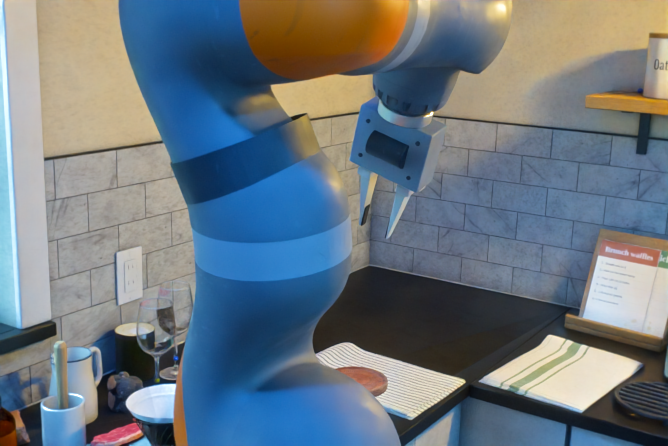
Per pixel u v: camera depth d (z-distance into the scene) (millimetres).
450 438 1897
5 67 1544
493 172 2436
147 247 1910
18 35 1551
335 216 734
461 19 928
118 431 1596
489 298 2435
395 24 694
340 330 2160
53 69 1644
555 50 2289
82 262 1765
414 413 1721
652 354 2069
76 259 1751
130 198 1846
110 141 1786
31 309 1667
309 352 865
